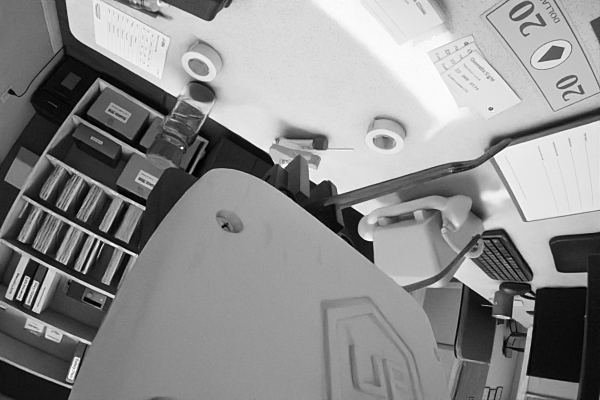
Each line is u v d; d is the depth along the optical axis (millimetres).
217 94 431
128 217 1665
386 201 570
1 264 1295
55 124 1646
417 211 425
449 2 193
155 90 1731
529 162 296
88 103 1664
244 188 62
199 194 53
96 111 1615
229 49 336
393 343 63
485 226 511
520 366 4242
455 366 2805
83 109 1635
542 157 279
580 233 391
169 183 77
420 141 375
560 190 310
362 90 332
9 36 955
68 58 1558
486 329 1294
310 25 270
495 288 850
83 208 1518
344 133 422
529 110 250
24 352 1252
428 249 399
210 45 337
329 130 428
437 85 281
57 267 1391
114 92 1693
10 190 1480
